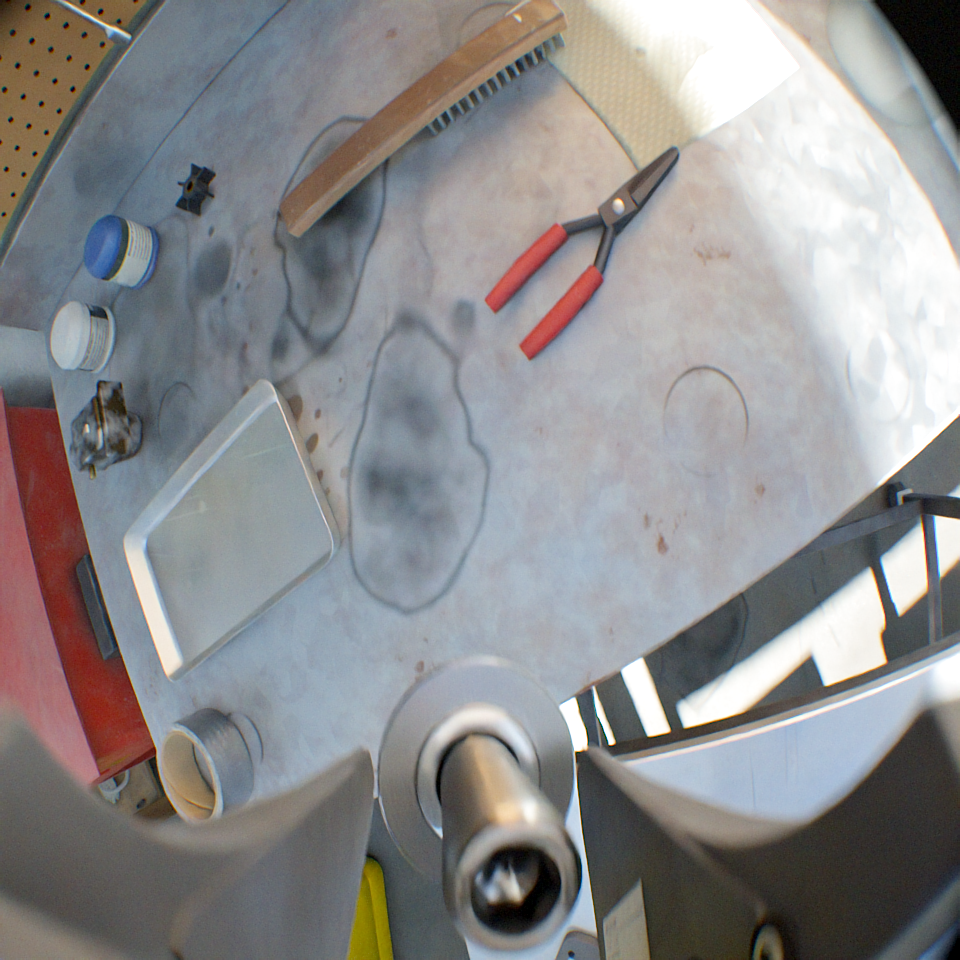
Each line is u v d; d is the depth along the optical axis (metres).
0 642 0.675
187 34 0.417
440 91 0.359
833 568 1.036
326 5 0.434
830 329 0.305
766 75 0.296
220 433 0.475
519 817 0.066
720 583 0.351
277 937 0.070
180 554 0.521
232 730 0.512
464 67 0.350
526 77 0.372
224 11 0.418
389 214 0.424
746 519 0.341
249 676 0.507
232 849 0.061
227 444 0.488
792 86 0.290
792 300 0.315
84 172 0.479
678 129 0.332
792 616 1.082
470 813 0.072
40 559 0.633
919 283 0.268
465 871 0.064
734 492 0.343
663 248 0.348
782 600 1.090
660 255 0.350
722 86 0.313
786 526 0.330
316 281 0.453
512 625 0.409
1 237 0.454
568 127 0.365
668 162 0.329
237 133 0.480
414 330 0.423
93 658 0.657
